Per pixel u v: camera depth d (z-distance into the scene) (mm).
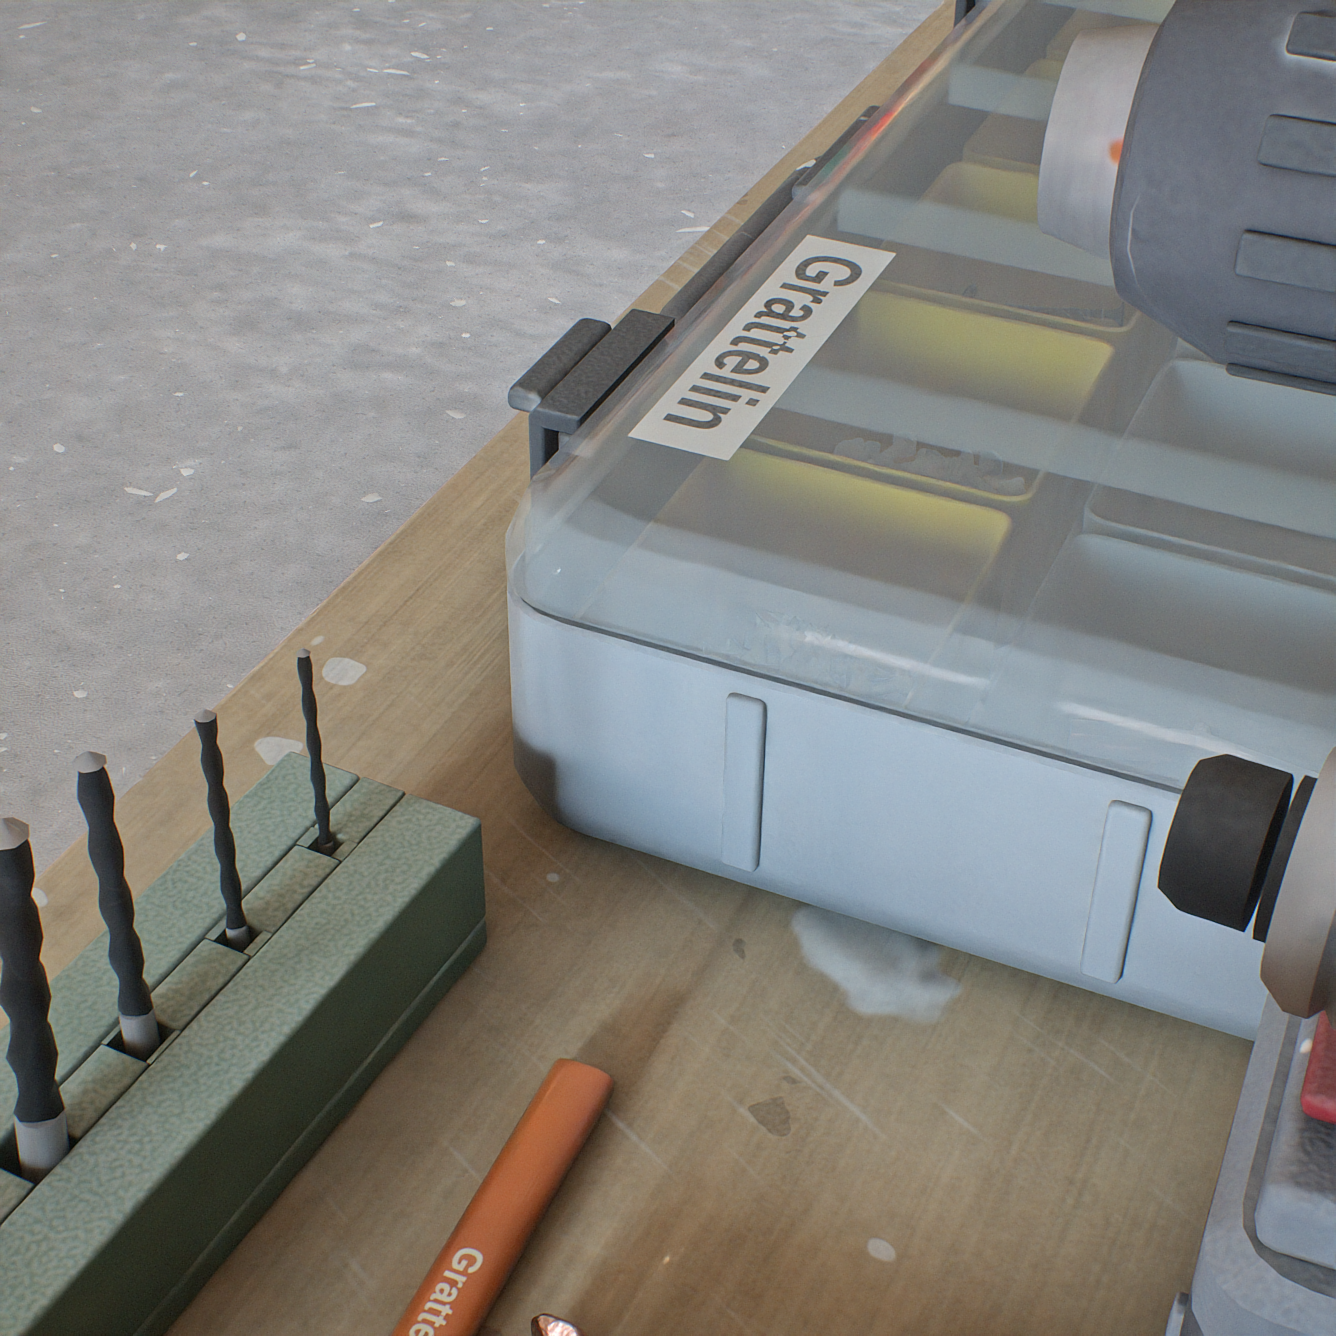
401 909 402
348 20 3138
